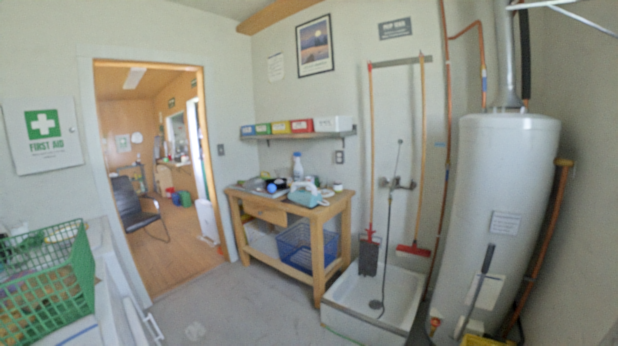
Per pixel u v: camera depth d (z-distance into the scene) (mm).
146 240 2479
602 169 390
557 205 538
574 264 458
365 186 1589
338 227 1829
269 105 2035
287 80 1831
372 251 1494
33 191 788
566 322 419
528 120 539
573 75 516
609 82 352
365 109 1456
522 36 619
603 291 319
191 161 3536
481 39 733
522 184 591
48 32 739
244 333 1228
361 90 1440
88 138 1020
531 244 625
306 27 1574
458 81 1036
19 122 657
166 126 4354
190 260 2096
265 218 1550
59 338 264
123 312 561
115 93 3458
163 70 2879
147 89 3762
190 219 3229
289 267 1642
